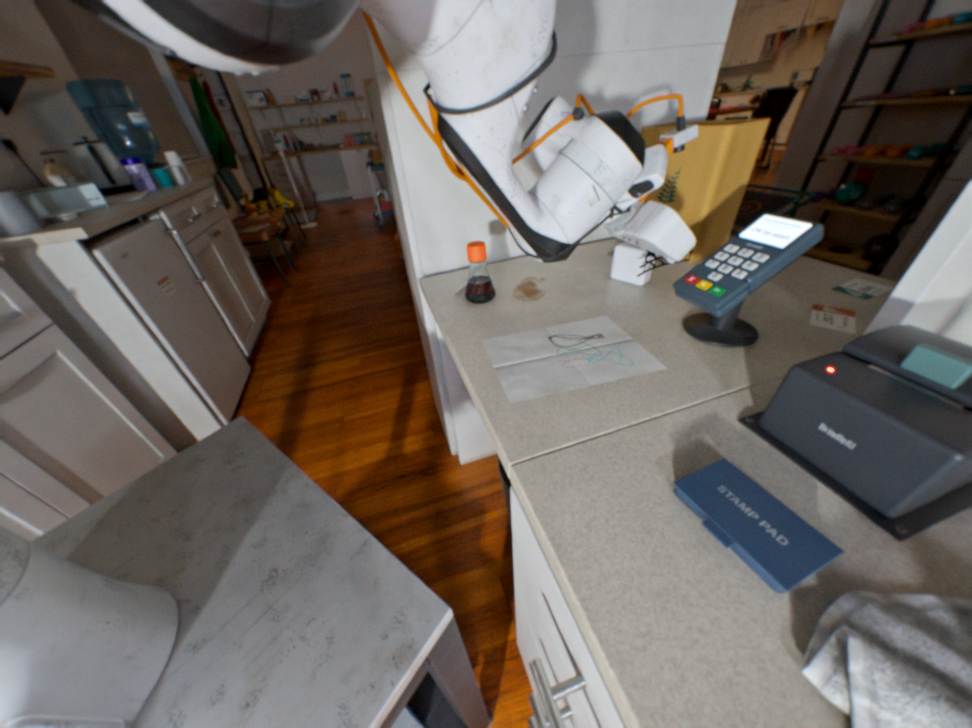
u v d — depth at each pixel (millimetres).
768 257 453
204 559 366
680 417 413
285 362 1959
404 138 708
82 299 1076
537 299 699
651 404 435
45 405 890
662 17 727
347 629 303
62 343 971
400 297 2536
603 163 380
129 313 1135
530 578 421
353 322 2281
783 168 2555
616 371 493
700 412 416
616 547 301
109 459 1028
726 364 483
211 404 1437
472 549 1023
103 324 1130
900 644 222
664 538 303
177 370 1289
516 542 452
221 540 381
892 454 280
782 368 466
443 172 765
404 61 641
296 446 1426
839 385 308
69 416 944
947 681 206
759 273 451
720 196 706
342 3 135
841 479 319
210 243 1776
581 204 403
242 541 378
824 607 254
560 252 439
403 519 1121
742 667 232
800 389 334
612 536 308
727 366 480
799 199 2104
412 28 217
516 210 375
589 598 272
